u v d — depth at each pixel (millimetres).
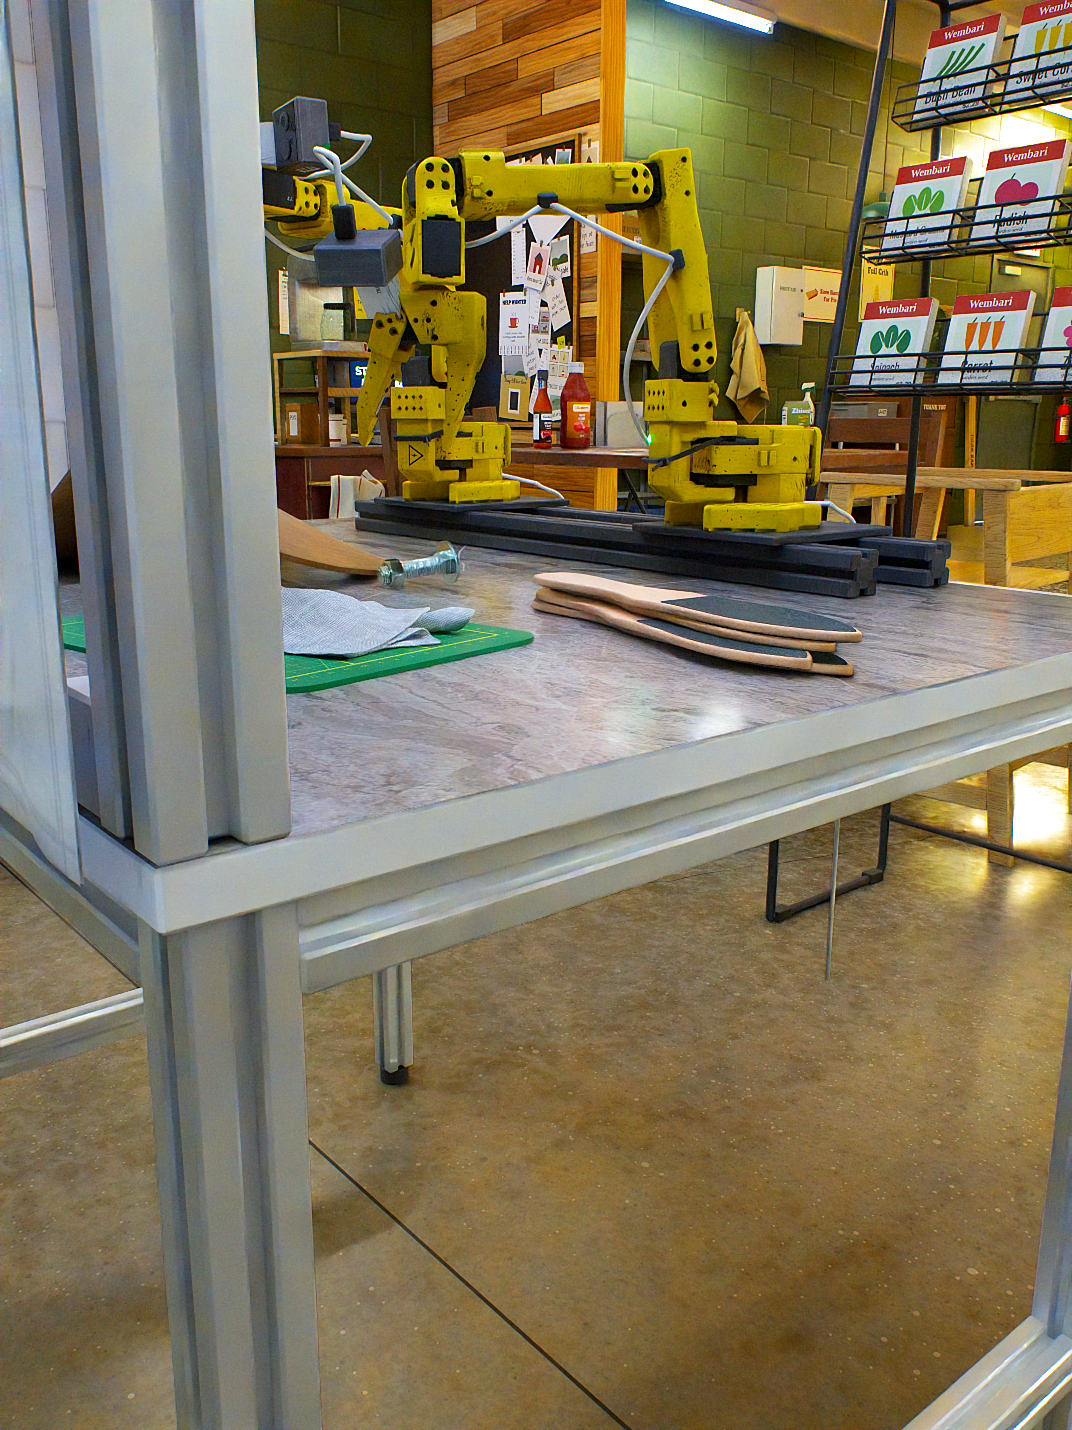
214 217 288
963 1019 1696
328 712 473
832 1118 1455
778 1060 1586
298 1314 379
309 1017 1694
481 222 5681
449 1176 1341
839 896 2130
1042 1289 829
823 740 484
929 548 819
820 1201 1301
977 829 2481
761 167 7405
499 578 867
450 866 385
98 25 264
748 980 1811
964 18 7631
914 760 561
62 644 285
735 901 2106
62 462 2253
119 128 271
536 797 389
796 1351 1092
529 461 2789
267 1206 368
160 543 294
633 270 6886
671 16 6727
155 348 285
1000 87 8150
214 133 285
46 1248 1222
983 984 1802
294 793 372
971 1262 1208
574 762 406
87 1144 1397
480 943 1934
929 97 1817
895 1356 1087
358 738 435
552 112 5240
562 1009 1720
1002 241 1694
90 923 392
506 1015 1702
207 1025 339
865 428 3462
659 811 444
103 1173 1343
